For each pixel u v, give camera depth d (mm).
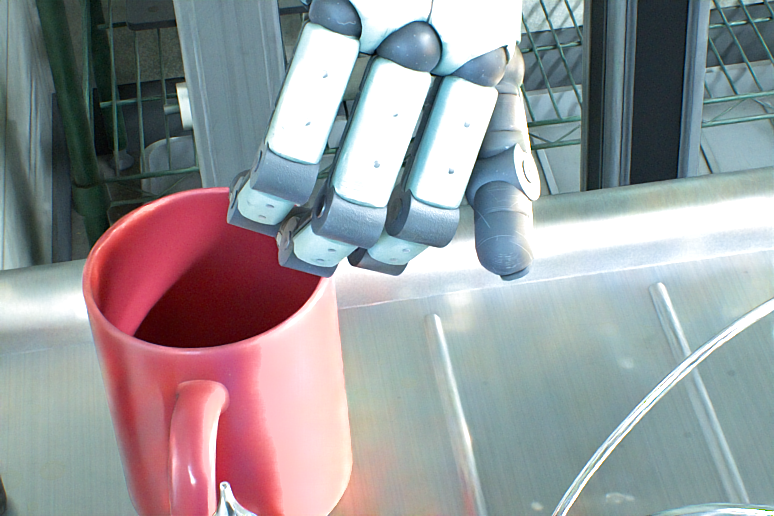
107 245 586
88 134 1694
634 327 682
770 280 697
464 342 680
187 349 542
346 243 490
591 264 703
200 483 532
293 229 505
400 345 681
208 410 540
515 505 618
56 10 1596
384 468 634
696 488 619
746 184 709
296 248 501
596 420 646
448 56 474
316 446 590
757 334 675
